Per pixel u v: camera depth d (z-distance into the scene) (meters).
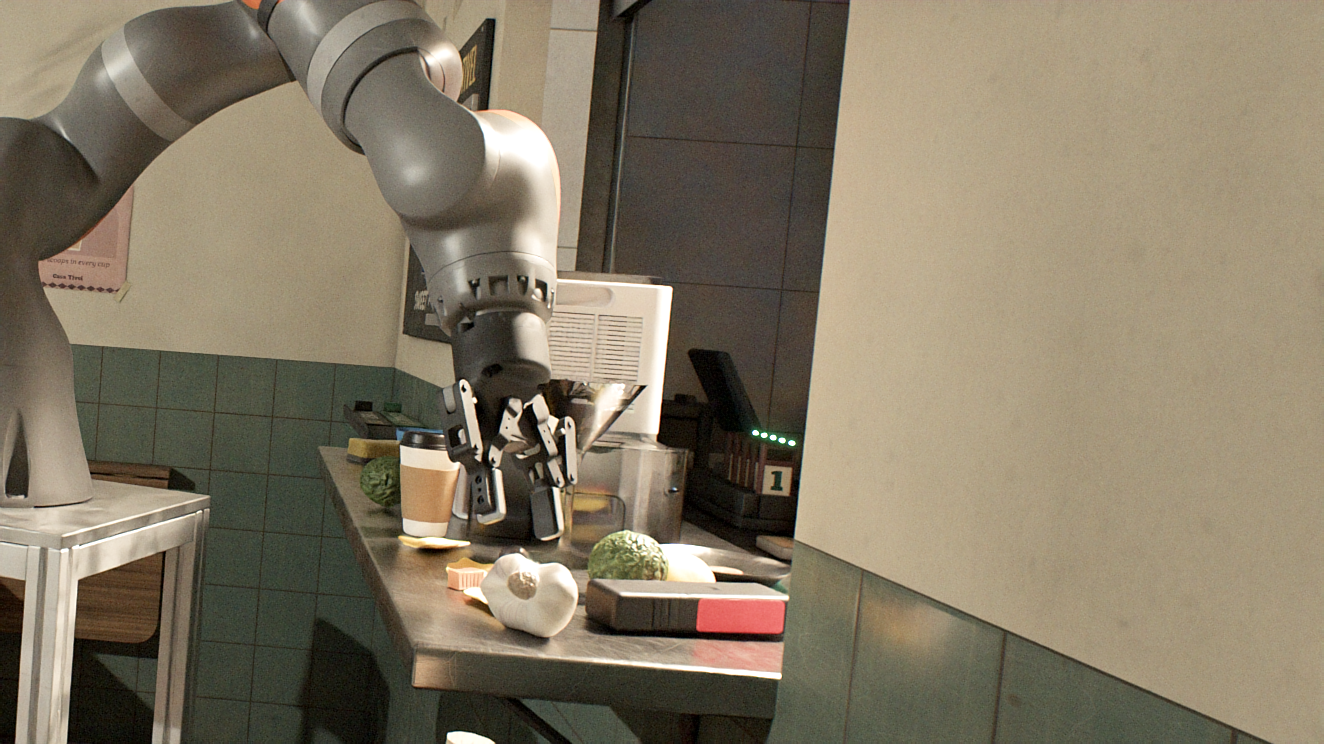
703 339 3.276
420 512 1.352
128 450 3.391
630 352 1.461
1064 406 0.610
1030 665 0.621
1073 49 0.624
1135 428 0.561
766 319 3.262
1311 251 0.475
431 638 0.934
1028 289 0.645
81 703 3.439
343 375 3.342
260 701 3.407
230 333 3.355
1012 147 0.668
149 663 3.421
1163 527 0.539
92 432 3.394
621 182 2.154
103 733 3.440
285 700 3.402
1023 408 0.642
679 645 0.966
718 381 2.350
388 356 3.331
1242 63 0.515
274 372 3.353
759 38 3.223
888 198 0.795
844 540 0.819
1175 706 0.525
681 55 3.238
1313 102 0.479
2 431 1.473
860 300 0.822
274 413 3.359
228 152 3.328
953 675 0.686
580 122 2.147
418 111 1.064
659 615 0.996
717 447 2.593
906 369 0.758
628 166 3.263
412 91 1.083
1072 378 0.606
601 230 2.203
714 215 3.256
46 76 3.347
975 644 0.668
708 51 3.233
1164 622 0.535
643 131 3.255
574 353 1.469
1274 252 0.492
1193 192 0.537
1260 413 0.493
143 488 1.679
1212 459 0.515
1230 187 0.517
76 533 1.342
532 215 1.048
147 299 3.364
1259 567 0.488
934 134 0.747
